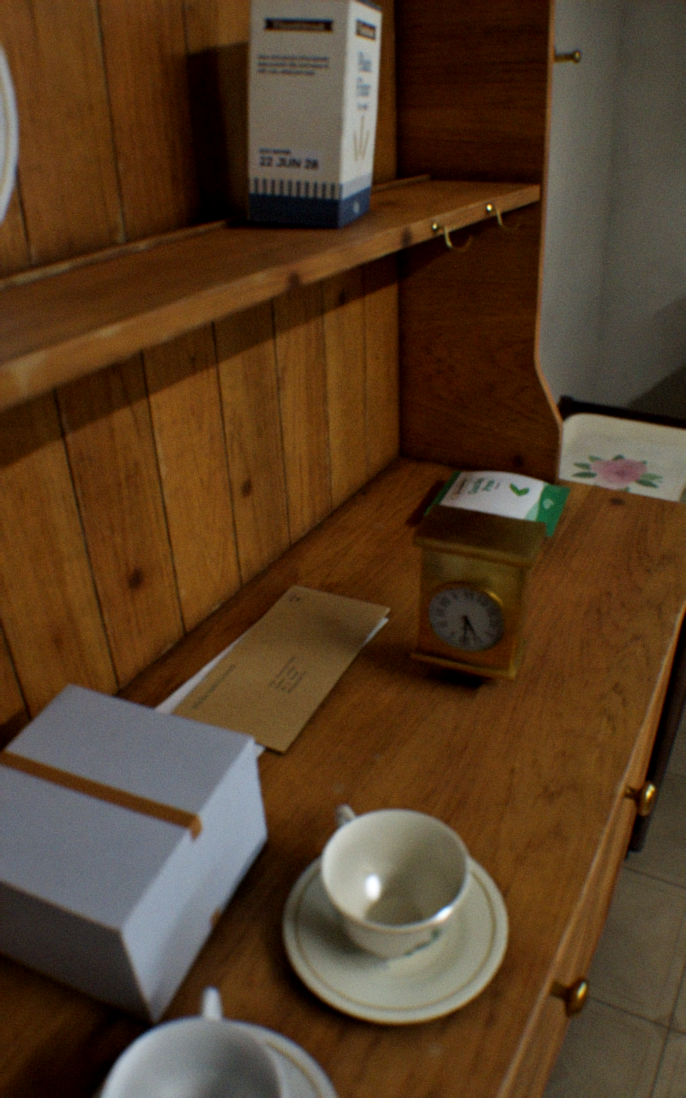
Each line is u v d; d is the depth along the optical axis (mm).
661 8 1820
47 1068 420
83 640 661
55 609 626
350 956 478
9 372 329
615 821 810
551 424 1012
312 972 458
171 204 639
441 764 628
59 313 404
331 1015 449
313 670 730
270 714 680
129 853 438
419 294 1022
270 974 474
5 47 471
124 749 510
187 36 606
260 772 627
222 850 498
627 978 1316
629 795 763
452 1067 418
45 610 617
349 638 771
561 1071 1182
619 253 2152
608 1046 1212
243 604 834
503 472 1007
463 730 660
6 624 584
